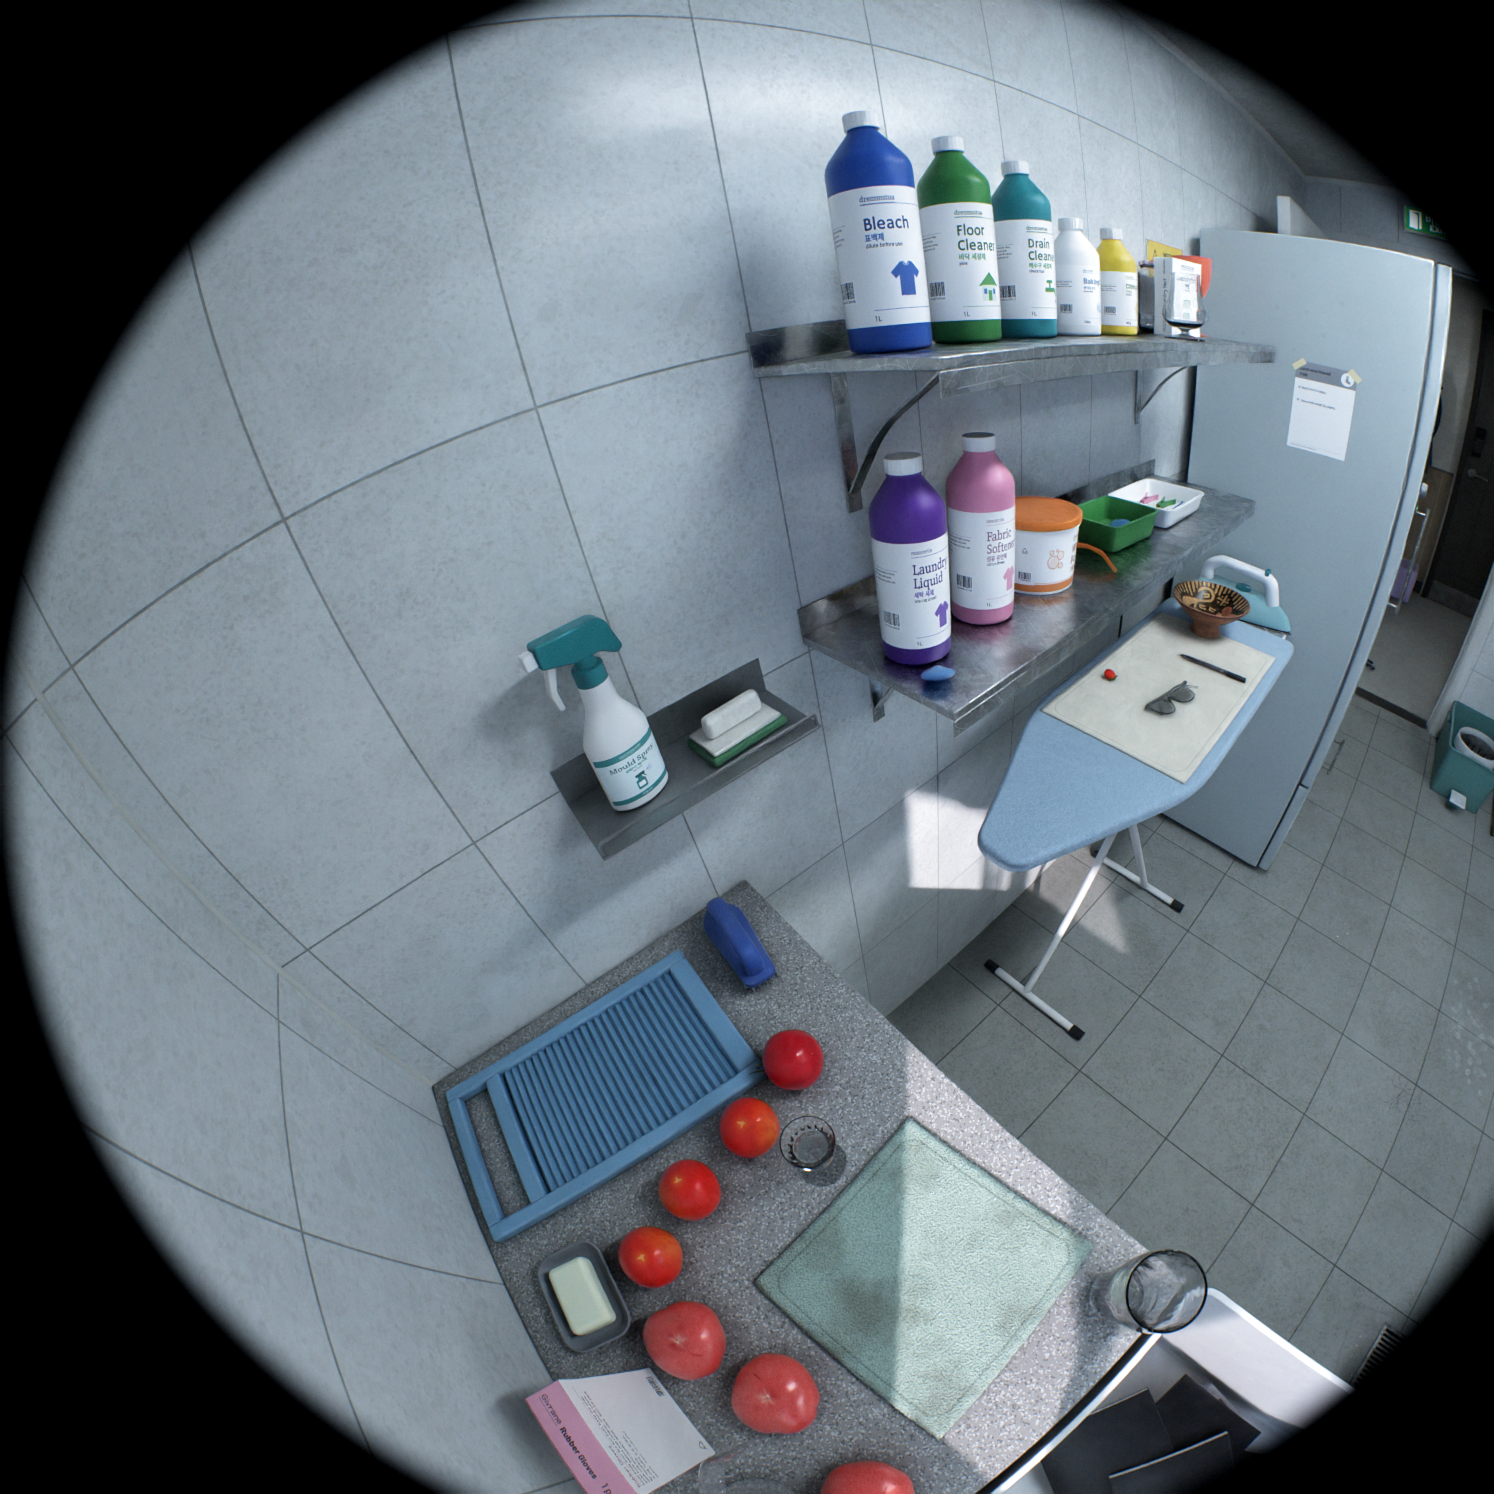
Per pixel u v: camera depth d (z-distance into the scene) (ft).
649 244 1.432
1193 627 4.036
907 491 1.882
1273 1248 2.964
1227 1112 3.930
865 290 1.492
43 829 0.714
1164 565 2.748
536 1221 1.816
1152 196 2.606
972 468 2.067
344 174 0.796
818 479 2.287
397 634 1.559
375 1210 1.312
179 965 1.100
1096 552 2.764
